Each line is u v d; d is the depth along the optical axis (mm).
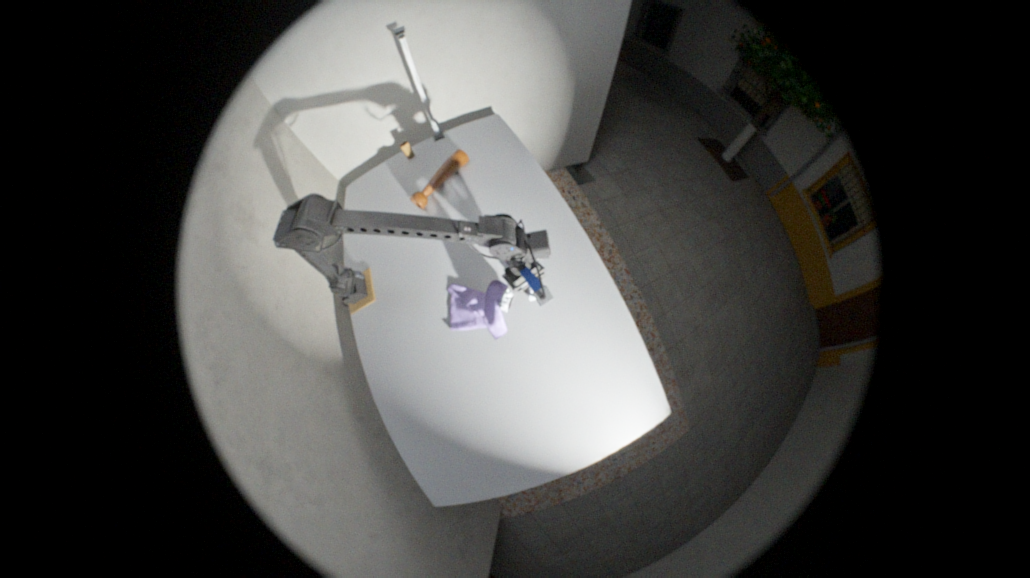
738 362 1434
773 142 1360
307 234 210
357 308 647
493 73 765
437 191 780
